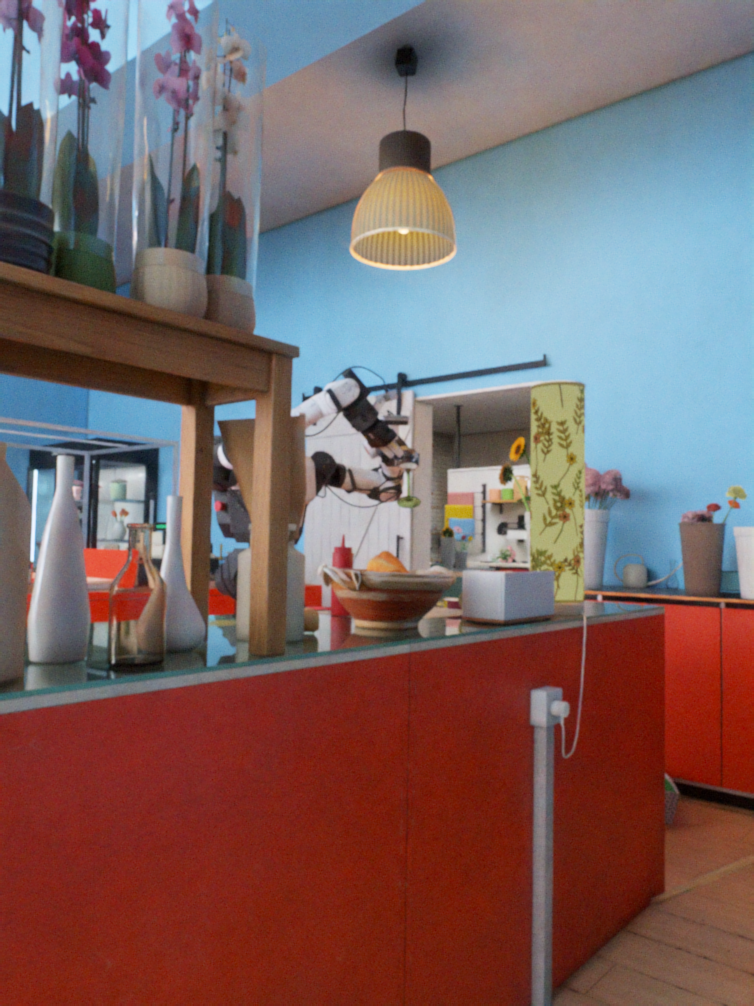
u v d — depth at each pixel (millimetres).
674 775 3468
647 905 2388
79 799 989
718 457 4018
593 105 4531
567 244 4649
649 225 4324
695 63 4119
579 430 2151
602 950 2127
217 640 1510
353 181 5546
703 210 4134
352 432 5605
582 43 3975
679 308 4190
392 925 1456
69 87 1187
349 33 2614
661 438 4217
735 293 4006
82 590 1161
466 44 4002
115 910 1024
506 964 1760
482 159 5084
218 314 1298
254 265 6549
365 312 5691
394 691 1474
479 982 1675
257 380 1263
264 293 6445
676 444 4163
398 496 2810
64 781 974
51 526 1154
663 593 3635
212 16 2542
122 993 1029
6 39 3483
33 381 7772
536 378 4738
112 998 1018
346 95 4481
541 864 1846
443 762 1590
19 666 1005
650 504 4237
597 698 2146
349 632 1691
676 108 4259
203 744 1136
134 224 6379
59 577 1139
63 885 970
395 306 5506
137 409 7600
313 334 6037
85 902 992
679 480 4142
